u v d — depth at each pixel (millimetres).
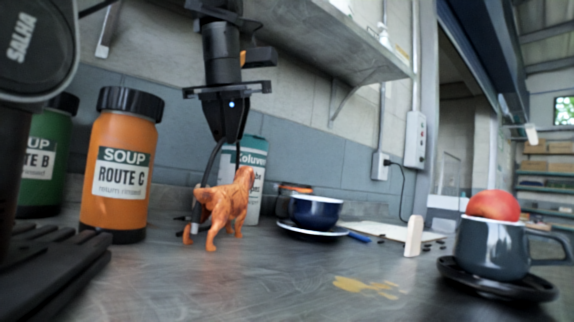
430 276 330
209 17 377
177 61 644
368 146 1166
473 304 241
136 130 316
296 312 209
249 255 363
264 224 634
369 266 367
